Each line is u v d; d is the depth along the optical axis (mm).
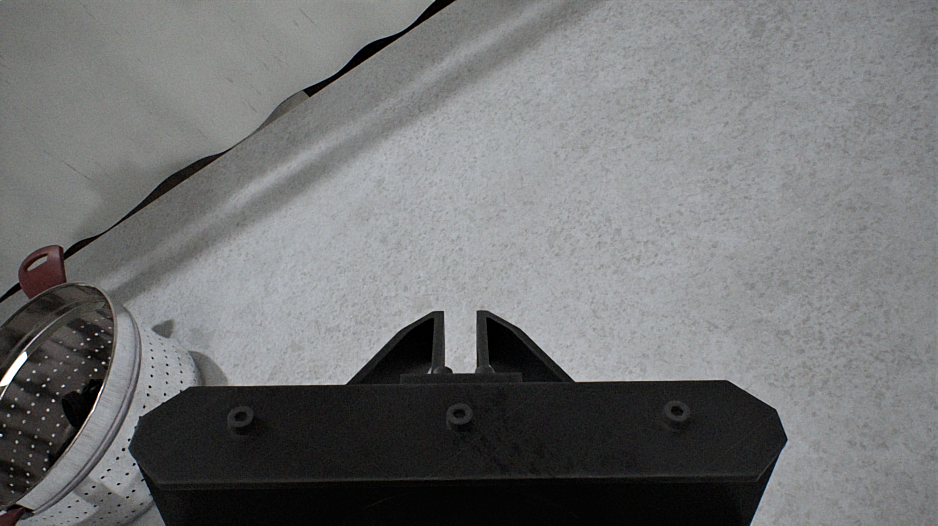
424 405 142
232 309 898
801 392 556
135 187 1092
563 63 837
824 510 513
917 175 593
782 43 713
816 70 682
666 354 619
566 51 844
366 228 858
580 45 838
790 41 710
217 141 1055
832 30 694
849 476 516
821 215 614
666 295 644
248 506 151
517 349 203
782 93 687
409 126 908
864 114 639
